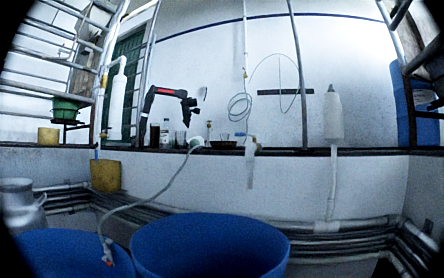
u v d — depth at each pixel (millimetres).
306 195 721
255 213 792
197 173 892
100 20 1266
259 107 1661
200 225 728
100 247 461
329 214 631
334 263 589
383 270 463
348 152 673
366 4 1229
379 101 1266
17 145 600
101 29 1259
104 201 1093
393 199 566
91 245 458
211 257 723
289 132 1566
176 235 677
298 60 757
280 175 763
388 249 499
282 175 760
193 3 1977
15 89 1119
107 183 941
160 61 2083
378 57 1246
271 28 1630
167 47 2060
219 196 851
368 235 598
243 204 812
